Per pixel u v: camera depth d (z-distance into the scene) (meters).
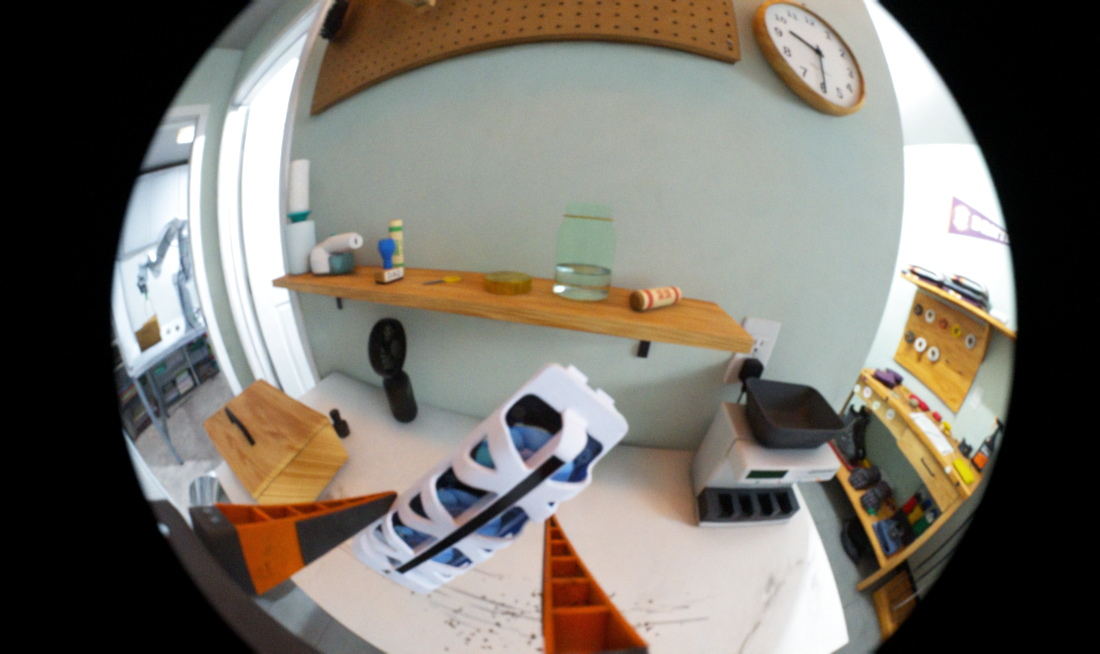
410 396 0.436
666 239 0.320
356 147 0.324
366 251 0.401
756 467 0.233
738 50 0.173
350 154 0.330
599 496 0.356
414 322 0.438
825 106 0.166
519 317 0.258
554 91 0.265
